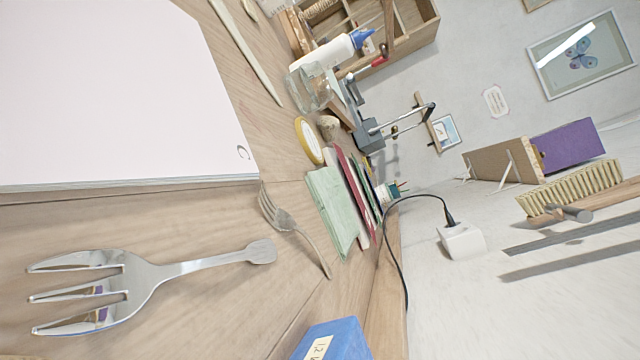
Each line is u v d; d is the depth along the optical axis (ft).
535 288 1.109
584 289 0.990
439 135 6.327
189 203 0.494
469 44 6.134
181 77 0.582
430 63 6.394
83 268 0.295
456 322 1.096
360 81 6.884
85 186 0.336
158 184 0.443
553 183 1.627
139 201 0.403
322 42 6.110
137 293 0.345
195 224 0.488
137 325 0.337
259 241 0.635
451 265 1.657
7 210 0.268
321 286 0.893
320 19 6.869
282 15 1.995
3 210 0.265
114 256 0.335
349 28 6.759
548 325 0.891
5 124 0.276
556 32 5.670
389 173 6.891
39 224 0.287
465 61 6.187
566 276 1.106
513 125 6.039
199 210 0.510
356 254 1.480
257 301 0.566
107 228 0.348
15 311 0.248
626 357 0.688
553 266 1.213
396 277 1.512
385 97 6.749
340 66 6.907
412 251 2.232
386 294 1.346
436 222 2.882
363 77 6.726
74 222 0.317
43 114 0.311
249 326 0.517
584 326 0.831
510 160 3.091
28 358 0.208
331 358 0.512
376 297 1.358
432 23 5.417
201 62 0.684
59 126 0.322
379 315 1.167
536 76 5.837
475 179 4.777
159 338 0.356
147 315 0.353
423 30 5.556
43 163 0.293
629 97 5.436
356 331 0.636
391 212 4.168
